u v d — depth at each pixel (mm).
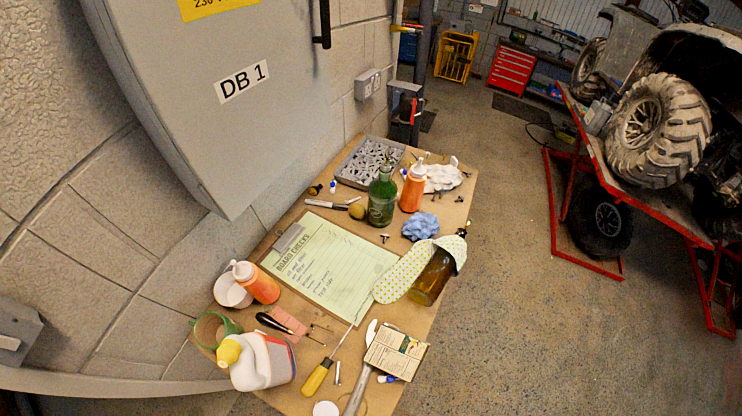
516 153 2402
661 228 1779
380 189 545
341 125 787
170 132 203
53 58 97
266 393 384
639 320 1170
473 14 3177
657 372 867
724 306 961
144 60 142
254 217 563
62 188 157
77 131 156
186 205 359
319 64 384
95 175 195
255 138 330
